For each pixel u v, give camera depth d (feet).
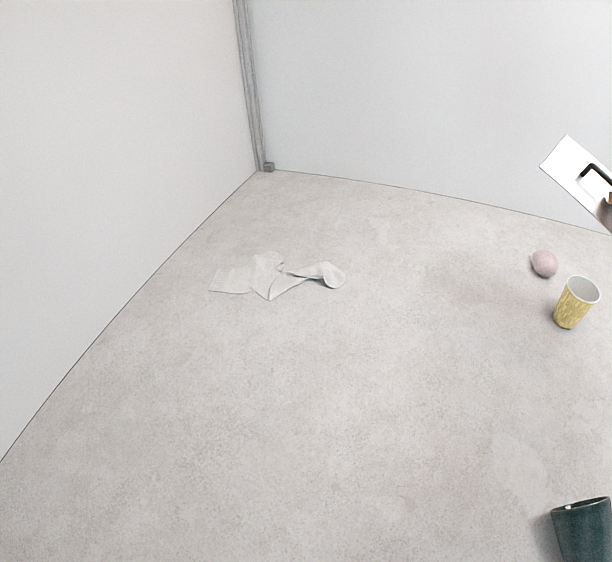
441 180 3.123
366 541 1.250
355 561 1.189
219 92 2.791
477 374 1.816
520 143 2.564
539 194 2.778
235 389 1.860
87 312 2.045
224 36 2.598
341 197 3.254
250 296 2.378
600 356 1.778
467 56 2.281
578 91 2.057
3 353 1.482
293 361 1.980
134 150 2.119
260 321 2.212
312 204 3.188
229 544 1.261
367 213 3.035
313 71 2.858
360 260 2.584
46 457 1.518
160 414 1.749
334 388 1.836
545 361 1.817
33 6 1.133
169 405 1.791
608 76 1.862
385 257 2.593
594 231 2.723
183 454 1.583
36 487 1.383
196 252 2.773
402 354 1.964
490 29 2.063
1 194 1.333
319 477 1.485
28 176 1.454
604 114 2.060
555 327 1.989
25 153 1.400
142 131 2.135
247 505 1.396
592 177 1.298
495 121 2.539
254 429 1.683
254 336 2.127
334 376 1.892
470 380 1.794
